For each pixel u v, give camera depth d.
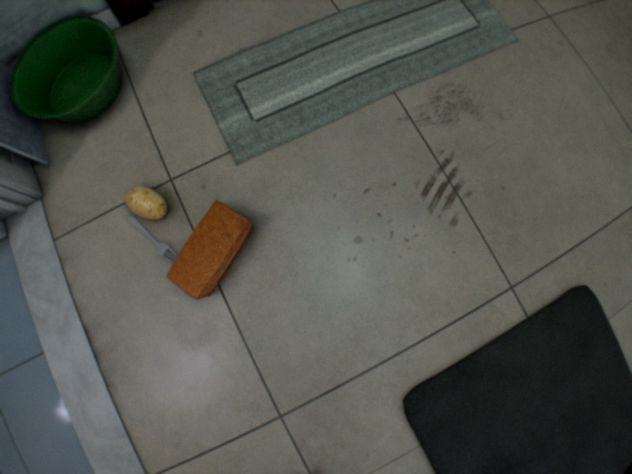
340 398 0.714
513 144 0.828
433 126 0.835
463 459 0.683
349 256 0.772
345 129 0.831
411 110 0.842
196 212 0.789
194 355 0.729
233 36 0.882
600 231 0.787
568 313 0.742
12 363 0.717
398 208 0.794
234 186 0.802
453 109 0.844
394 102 0.846
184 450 0.690
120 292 0.753
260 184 0.803
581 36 0.902
